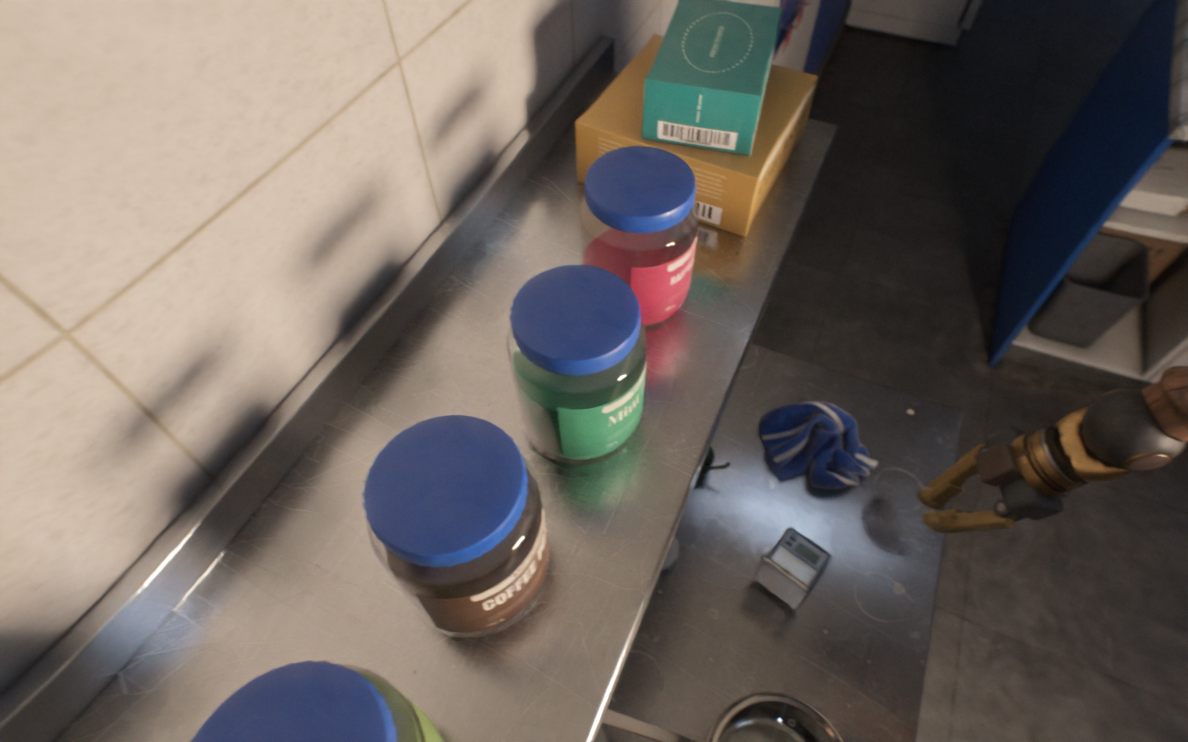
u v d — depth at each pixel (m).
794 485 1.090
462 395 0.571
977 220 2.853
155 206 0.376
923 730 1.708
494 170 0.687
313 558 0.485
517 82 0.692
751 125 0.632
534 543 0.410
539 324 0.453
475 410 0.562
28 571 0.384
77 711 0.425
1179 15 1.973
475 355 0.597
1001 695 1.760
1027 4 3.925
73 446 0.379
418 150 0.575
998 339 2.395
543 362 0.443
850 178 3.013
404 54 0.522
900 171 3.044
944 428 1.159
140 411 0.408
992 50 3.649
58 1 0.317
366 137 0.512
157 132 0.365
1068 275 2.352
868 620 0.965
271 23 0.407
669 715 0.888
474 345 0.604
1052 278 2.074
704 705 0.896
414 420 0.555
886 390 1.205
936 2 3.510
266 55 0.411
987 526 0.714
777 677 0.918
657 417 0.560
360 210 0.531
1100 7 3.873
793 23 2.152
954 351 2.435
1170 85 1.809
